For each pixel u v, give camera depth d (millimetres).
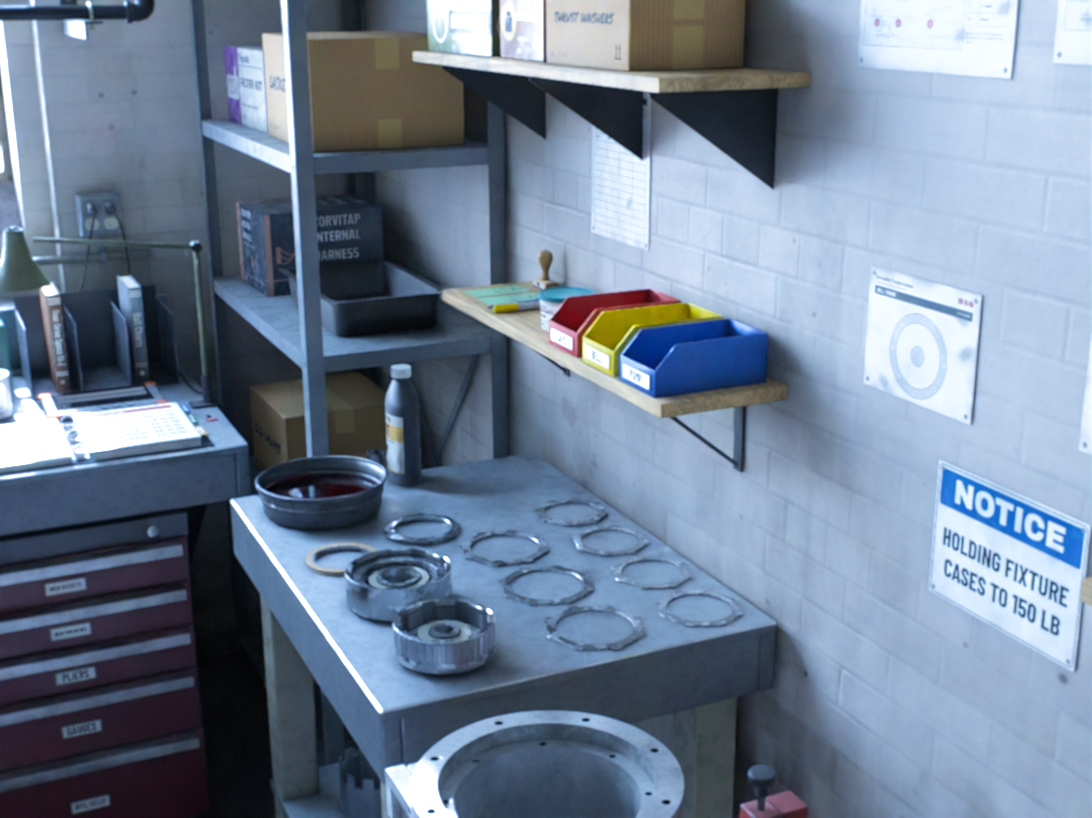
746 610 2155
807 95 1899
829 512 1977
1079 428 1526
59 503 2773
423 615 2066
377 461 3166
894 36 1718
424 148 2814
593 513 2555
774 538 2118
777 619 2139
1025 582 1630
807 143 1913
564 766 1588
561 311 2269
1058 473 1563
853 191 1835
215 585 3902
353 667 1979
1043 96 1512
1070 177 1492
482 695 1921
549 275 2742
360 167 2725
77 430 2995
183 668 3005
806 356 1980
